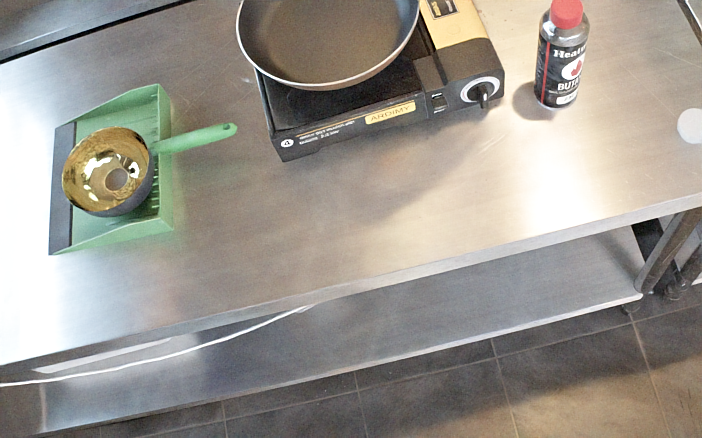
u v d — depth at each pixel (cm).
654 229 174.3
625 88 102.1
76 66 122.5
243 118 111.4
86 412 159.9
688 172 95.3
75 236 107.8
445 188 100.7
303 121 99.0
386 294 159.0
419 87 97.9
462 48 97.9
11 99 122.4
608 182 96.8
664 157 96.8
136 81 118.4
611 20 107.2
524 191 98.5
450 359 170.7
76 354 103.4
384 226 100.0
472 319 153.4
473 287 156.1
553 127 101.6
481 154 101.8
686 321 164.0
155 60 119.5
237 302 99.3
